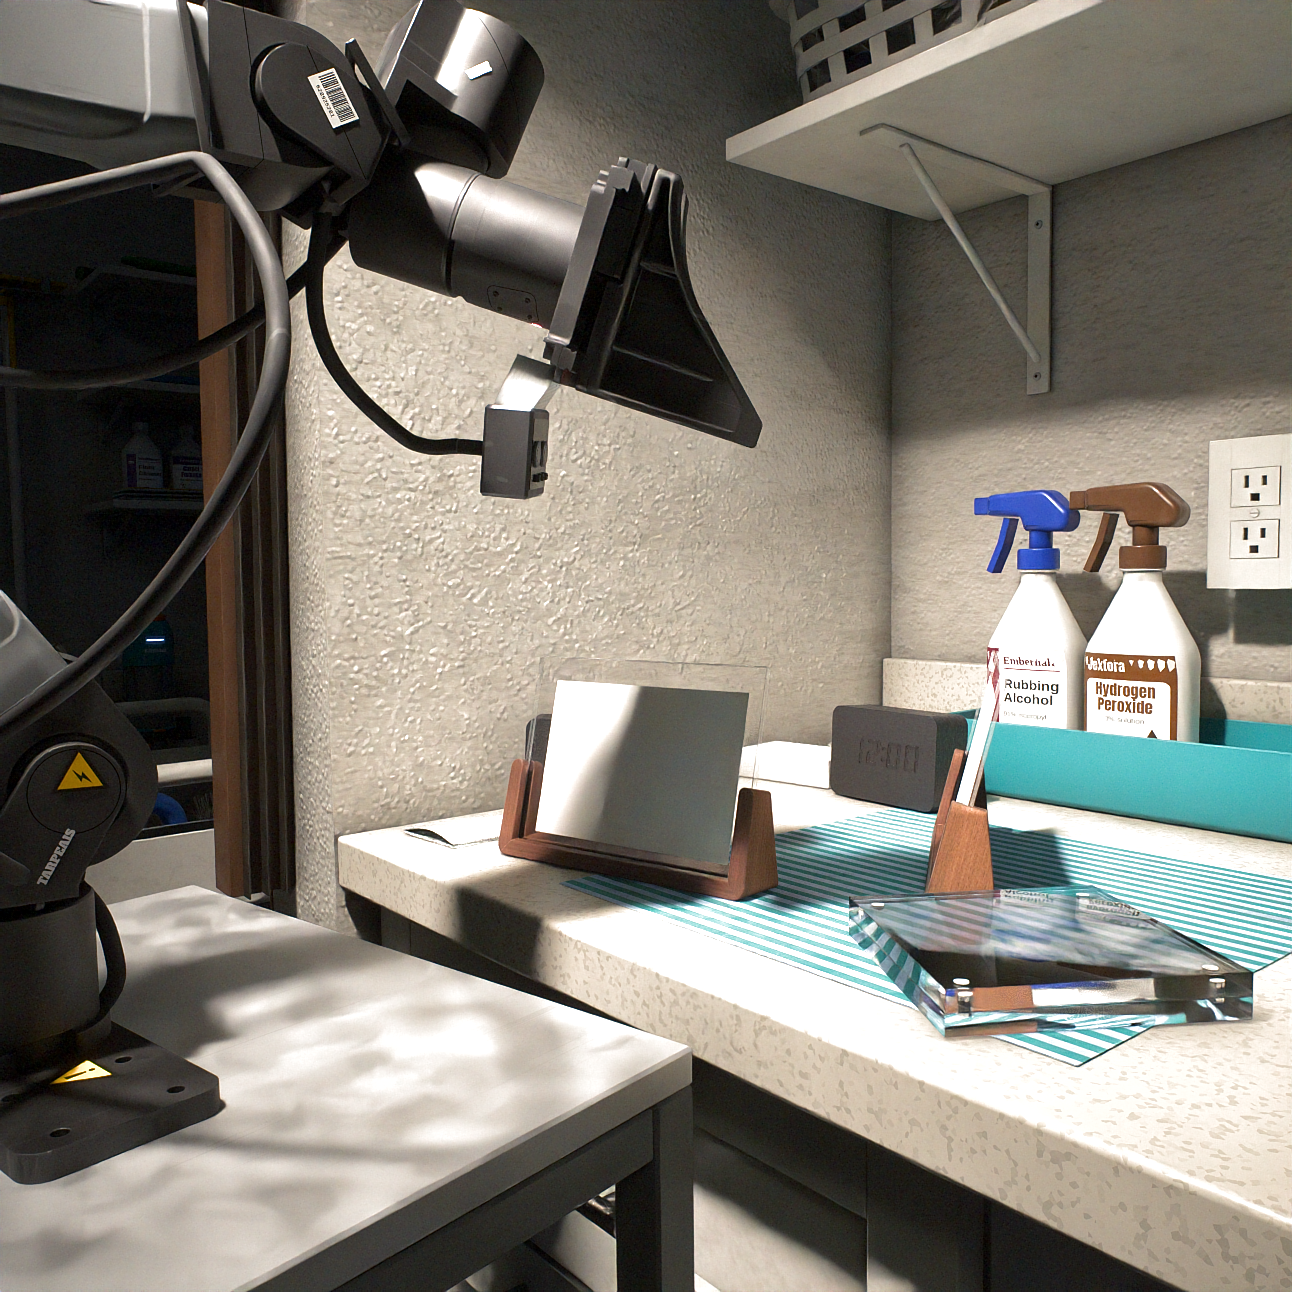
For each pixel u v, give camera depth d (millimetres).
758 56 1030
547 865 712
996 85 803
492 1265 724
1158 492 860
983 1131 393
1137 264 963
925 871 682
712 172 1001
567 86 901
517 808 738
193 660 2763
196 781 894
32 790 411
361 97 471
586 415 927
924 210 1081
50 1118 385
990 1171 392
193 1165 372
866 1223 487
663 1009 527
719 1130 546
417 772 845
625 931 579
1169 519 854
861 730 893
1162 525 860
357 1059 451
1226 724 895
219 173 414
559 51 895
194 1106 400
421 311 830
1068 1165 368
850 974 510
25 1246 328
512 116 527
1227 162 902
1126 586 881
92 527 2607
